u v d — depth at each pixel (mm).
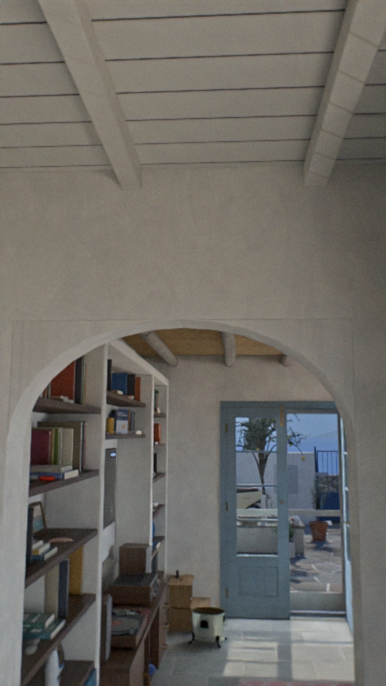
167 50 1322
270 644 5290
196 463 6297
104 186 1921
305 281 1832
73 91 1483
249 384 6382
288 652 5104
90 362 3222
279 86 1456
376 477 1733
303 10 1194
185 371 6449
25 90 1480
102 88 1346
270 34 1267
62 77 1425
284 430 6274
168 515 6238
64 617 2646
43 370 1853
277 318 1821
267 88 1468
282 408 6307
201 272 1858
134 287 1865
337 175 1874
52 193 1930
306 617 6070
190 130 1671
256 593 6063
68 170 1932
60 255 1897
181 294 1852
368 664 1661
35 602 2576
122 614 3769
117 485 5061
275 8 1189
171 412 6394
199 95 1498
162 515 6174
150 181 1913
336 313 1811
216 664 4826
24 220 1923
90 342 1902
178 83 1447
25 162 1875
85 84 1331
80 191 1924
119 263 1880
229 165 1888
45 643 2320
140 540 4981
